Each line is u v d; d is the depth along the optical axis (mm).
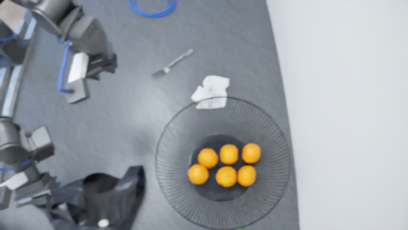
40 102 914
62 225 748
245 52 984
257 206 777
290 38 835
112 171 820
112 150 846
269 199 784
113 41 1010
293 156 834
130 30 1029
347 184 494
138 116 890
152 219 765
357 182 455
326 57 589
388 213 344
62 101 914
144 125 878
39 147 489
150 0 1092
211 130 870
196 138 860
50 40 1025
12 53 915
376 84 396
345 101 511
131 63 969
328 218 567
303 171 749
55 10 440
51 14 435
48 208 523
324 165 611
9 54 901
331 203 560
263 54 981
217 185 802
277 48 986
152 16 1042
